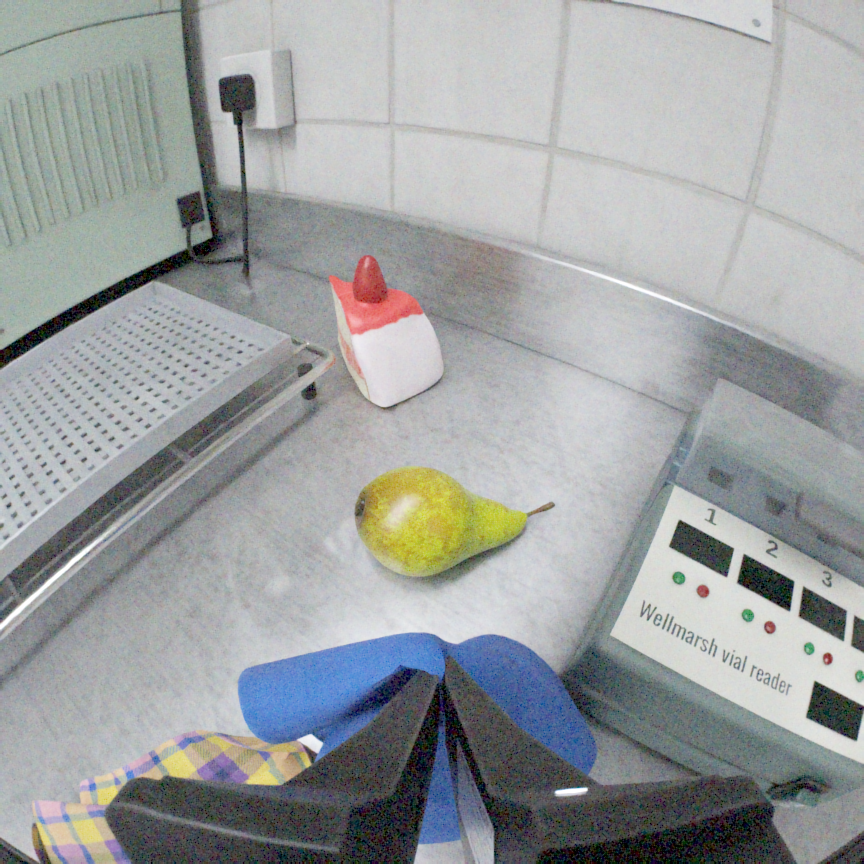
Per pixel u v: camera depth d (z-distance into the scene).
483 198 0.378
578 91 0.279
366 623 0.235
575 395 0.371
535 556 0.264
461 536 0.228
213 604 0.239
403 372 0.350
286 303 0.478
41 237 0.387
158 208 0.493
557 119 0.303
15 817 0.131
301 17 0.348
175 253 0.544
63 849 0.118
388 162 0.408
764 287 0.280
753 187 0.247
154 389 0.314
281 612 0.238
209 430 0.338
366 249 0.458
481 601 0.244
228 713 0.196
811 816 0.128
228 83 0.380
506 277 0.388
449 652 0.112
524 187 0.351
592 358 0.384
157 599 0.238
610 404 0.364
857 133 0.170
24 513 0.230
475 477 0.308
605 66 0.256
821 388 0.270
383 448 0.327
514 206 0.367
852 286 0.233
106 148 0.401
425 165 0.389
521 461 0.318
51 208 0.382
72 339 0.365
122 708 0.191
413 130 0.374
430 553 0.222
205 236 0.569
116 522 0.235
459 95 0.330
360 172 0.431
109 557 0.255
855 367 0.259
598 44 0.248
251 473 0.309
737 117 0.225
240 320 0.360
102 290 0.526
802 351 0.273
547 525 0.280
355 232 0.453
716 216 0.275
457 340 0.426
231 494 0.295
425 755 0.081
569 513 0.286
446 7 0.284
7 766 0.152
